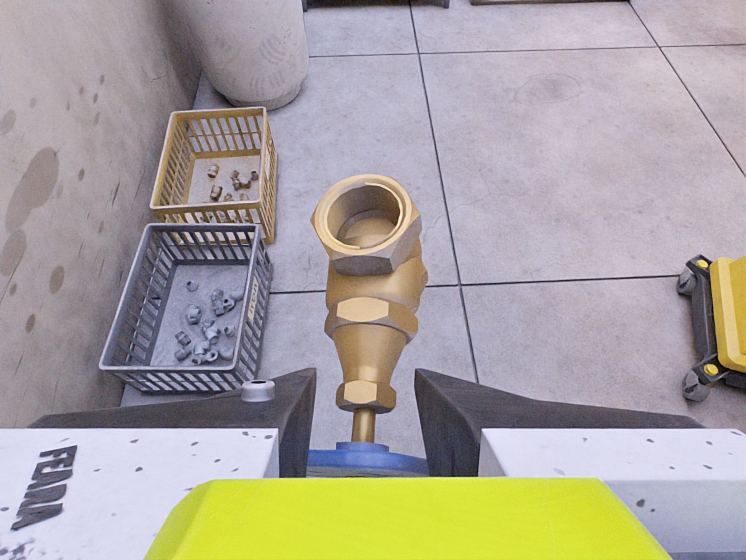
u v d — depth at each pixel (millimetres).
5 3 768
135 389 1102
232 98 1633
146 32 1299
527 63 1810
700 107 1671
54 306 859
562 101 1685
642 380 1116
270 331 1185
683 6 2040
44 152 849
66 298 895
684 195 1438
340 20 1975
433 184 1462
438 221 1381
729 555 52
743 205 1416
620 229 1365
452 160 1520
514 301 1233
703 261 1188
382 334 130
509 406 75
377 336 129
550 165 1508
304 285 1260
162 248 1201
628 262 1302
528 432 59
